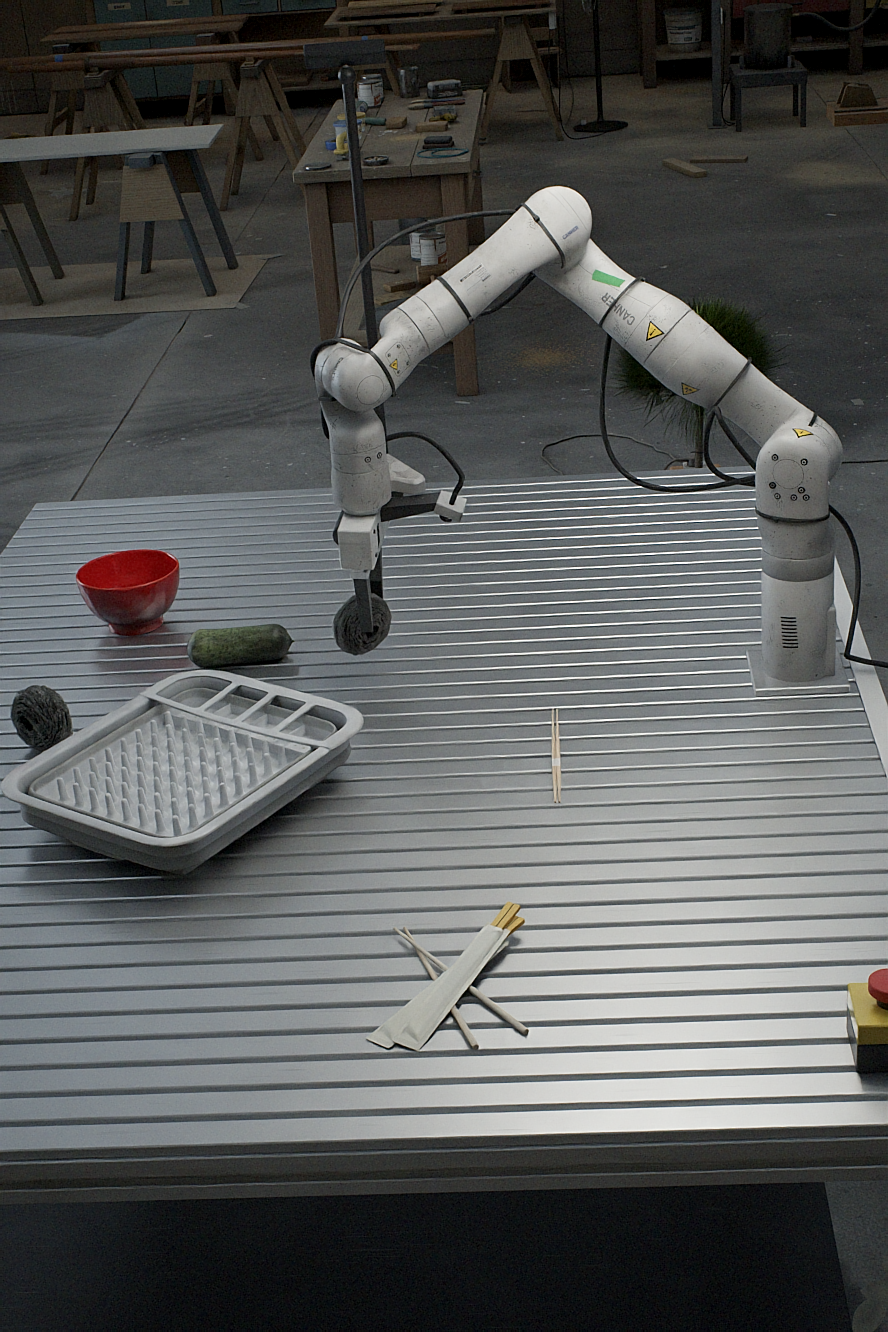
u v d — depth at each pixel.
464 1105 1.708
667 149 10.422
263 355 7.253
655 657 2.524
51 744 2.374
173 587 2.691
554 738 2.326
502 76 12.829
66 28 11.210
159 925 2.014
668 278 7.879
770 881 2.008
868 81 11.994
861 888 1.984
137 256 8.946
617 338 2.330
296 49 9.568
